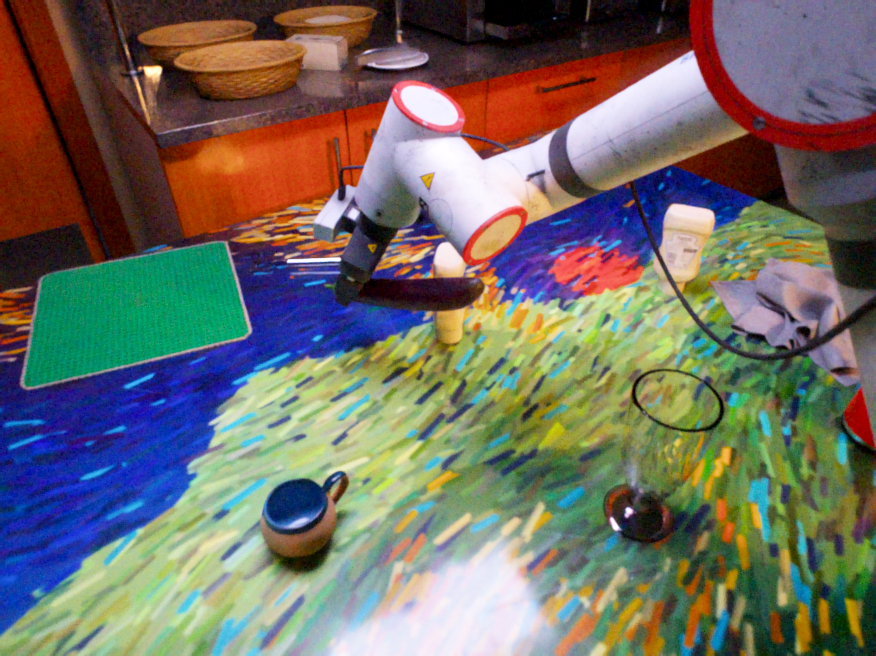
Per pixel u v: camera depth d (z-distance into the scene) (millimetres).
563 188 595
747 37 252
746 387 836
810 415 795
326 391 826
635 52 1764
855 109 231
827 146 244
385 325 941
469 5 1542
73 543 644
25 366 860
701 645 564
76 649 559
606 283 1035
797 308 936
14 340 909
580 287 1025
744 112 265
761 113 259
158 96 1279
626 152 518
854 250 268
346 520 667
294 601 595
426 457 737
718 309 977
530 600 597
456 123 613
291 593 602
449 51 1574
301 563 627
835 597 601
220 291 1007
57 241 1825
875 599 599
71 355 879
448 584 610
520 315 963
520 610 589
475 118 1551
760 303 981
